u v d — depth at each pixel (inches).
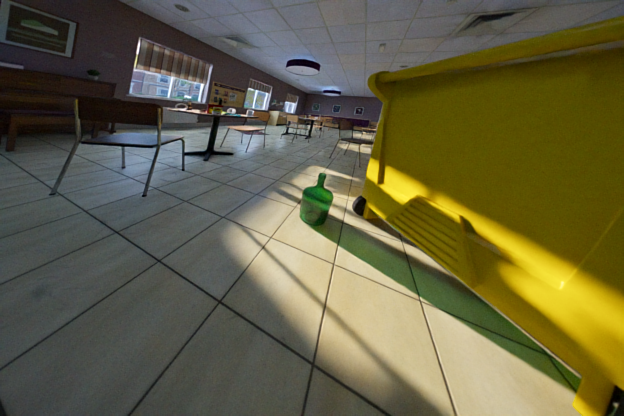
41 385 13.13
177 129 138.51
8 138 56.72
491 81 22.65
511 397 15.07
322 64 182.15
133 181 46.14
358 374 15.46
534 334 16.69
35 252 23.56
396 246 32.23
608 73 15.35
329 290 22.69
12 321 16.48
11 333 15.69
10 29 73.80
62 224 28.92
